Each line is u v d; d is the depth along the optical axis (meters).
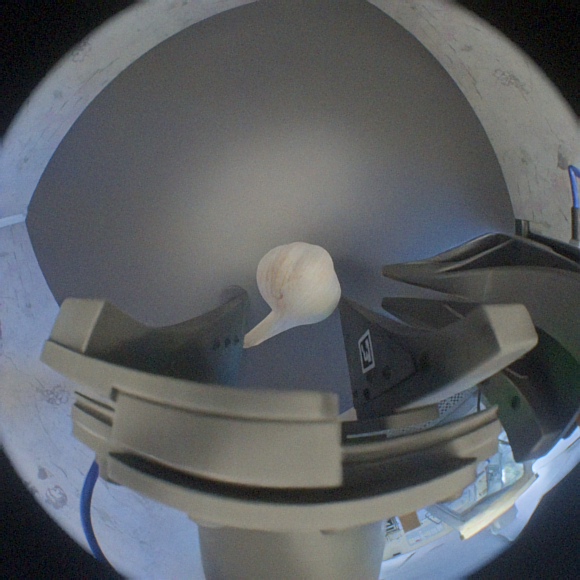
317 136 0.335
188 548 0.202
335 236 0.401
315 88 0.296
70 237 0.315
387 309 0.117
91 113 0.211
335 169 0.360
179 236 0.366
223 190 0.351
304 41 0.239
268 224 0.381
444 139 0.345
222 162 0.333
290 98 0.301
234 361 0.113
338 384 0.520
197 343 0.069
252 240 0.387
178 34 0.170
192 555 0.184
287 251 0.117
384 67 0.273
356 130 0.335
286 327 0.135
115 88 0.203
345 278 0.430
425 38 0.188
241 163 0.339
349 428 0.061
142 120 0.268
